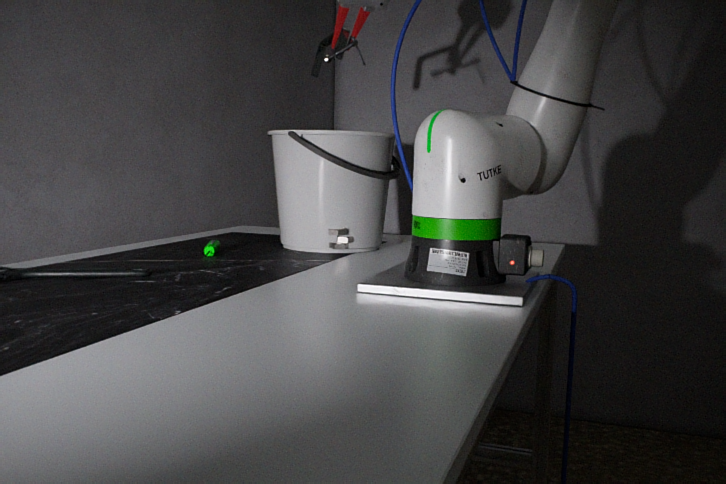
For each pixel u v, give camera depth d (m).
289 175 1.406
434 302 0.943
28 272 1.031
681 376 2.423
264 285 1.039
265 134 2.193
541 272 1.227
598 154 2.434
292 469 0.426
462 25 2.537
